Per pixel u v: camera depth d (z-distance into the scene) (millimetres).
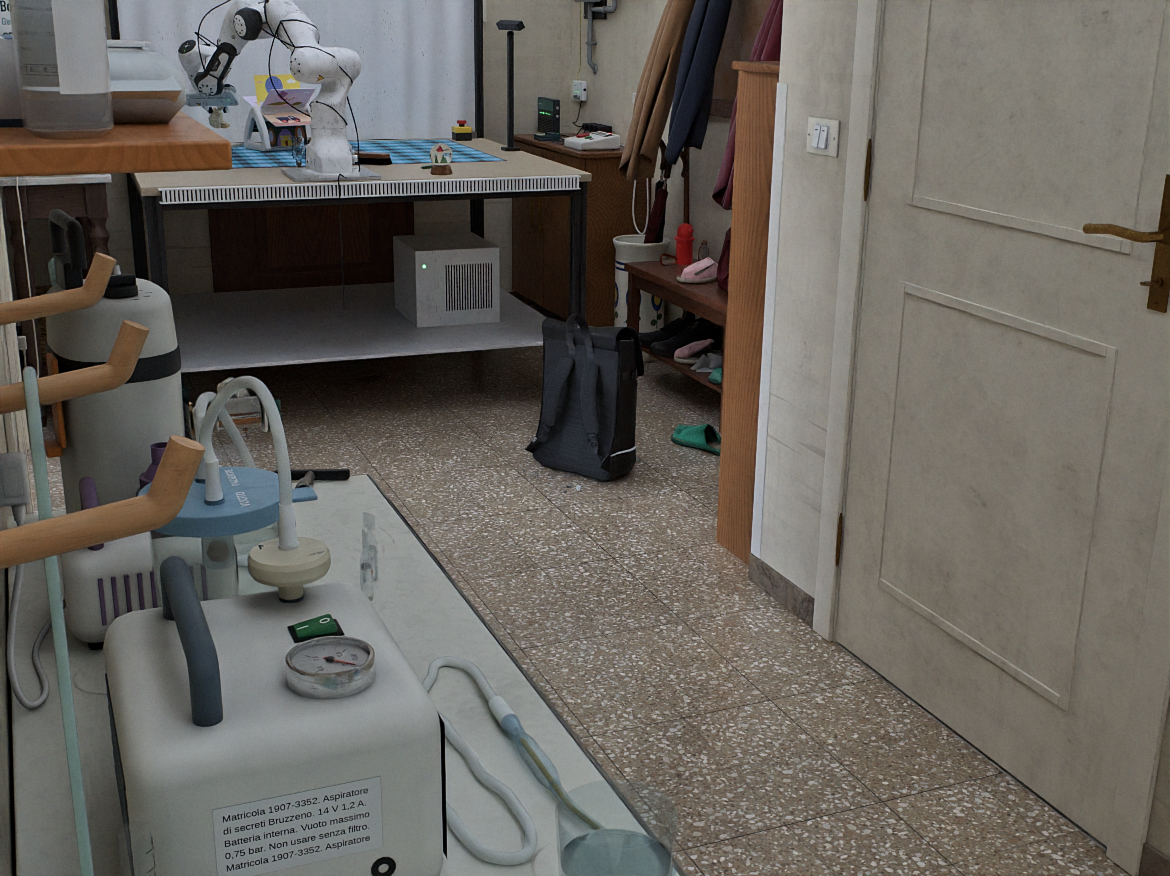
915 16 2539
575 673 2886
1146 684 2157
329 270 5996
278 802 803
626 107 5643
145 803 777
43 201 4293
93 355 1348
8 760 1061
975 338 2476
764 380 3203
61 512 1544
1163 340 2066
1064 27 2188
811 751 2596
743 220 3290
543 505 3850
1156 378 2086
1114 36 2092
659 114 4814
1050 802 2419
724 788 2470
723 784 2482
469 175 4446
